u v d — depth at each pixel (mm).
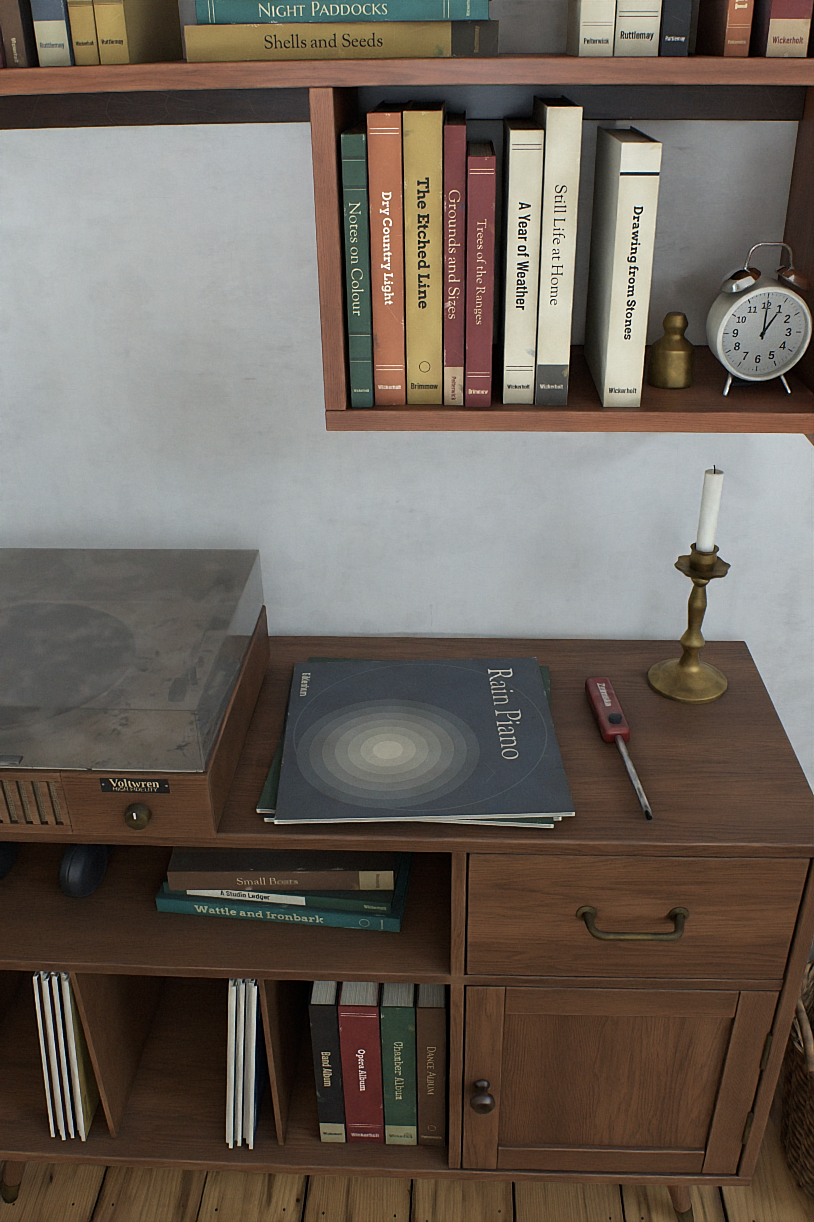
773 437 1337
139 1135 1432
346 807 1130
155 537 1444
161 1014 1614
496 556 1436
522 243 1011
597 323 1124
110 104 1165
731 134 1170
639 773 1199
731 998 1209
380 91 1148
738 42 917
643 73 914
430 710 1289
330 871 1262
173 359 1324
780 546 1410
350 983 1325
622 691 1347
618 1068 1287
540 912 1156
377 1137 1412
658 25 913
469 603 1472
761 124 1163
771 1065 1256
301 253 1255
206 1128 1441
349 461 1379
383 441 1364
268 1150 1412
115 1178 1556
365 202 986
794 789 1169
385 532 1426
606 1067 1286
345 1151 1410
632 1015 1230
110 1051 1404
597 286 1126
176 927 1278
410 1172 1387
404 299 1049
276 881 1269
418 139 968
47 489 1417
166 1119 1454
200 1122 1450
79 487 1413
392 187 985
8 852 1352
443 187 1039
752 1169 1355
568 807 1125
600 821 1127
